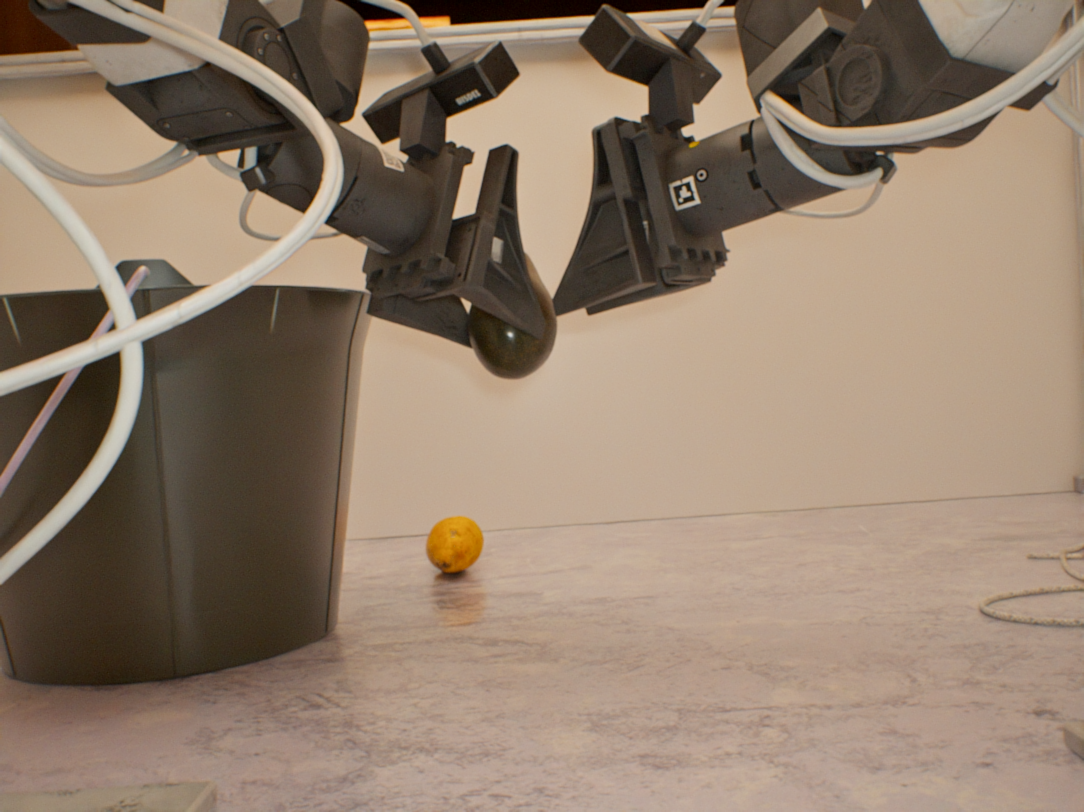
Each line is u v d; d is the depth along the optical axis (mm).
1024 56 495
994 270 1180
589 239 655
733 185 598
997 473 1187
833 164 570
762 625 677
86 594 626
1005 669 551
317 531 700
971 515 1066
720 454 1185
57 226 1176
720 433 1184
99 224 1176
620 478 1186
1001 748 443
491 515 1186
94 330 595
